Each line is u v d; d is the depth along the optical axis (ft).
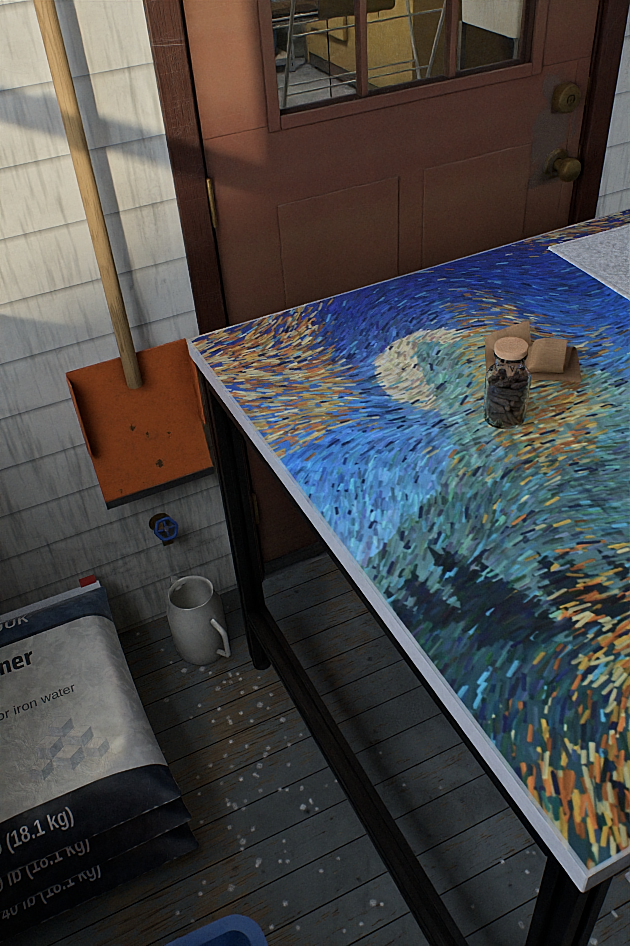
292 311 4.897
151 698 6.367
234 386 4.340
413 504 3.576
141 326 5.369
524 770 2.618
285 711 6.209
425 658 2.964
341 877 5.262
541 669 2.900
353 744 5.967
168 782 4.900
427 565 3.303
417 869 4.553
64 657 5.478
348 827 5.506
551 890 2.704
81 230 4.851
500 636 3.018
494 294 4.907
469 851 5.338
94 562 6.318
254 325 4.801
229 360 4.533
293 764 5.876
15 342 5.061
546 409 4.030
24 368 5.182
